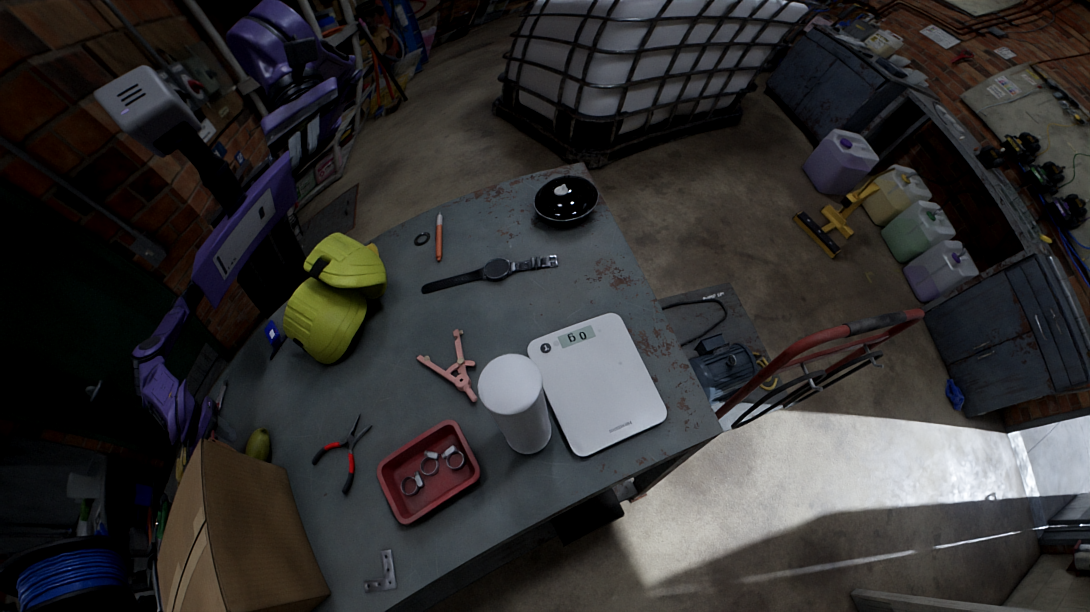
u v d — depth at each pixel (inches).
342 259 11.95
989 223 67.75
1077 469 118.93
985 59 27.48
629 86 36.19
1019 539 98.16
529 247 21.55
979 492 90.11
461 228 19.30
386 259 17.08
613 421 23.63
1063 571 90.48
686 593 60.86
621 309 24.35
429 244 18.43
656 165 58.04
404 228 17.26
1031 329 63.21
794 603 68.29
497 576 50.01
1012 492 96.96
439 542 20.07
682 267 60.59
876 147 73.39
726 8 20.80
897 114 58.25
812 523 69.86
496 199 20.08
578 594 54.53
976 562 89.16
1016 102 34.83
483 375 14.15
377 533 18.40
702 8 19.32
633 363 24.08
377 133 27.00
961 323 76.18
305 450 15.86
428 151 38.04
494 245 20.51
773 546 66.78
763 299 66.72
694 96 47.87
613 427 23.64
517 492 22.00
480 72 35.16
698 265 61.74
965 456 88.09
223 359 21.22
